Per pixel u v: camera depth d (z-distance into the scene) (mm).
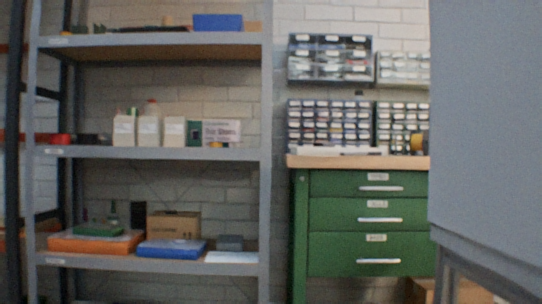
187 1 1798
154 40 1381
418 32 1786
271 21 1374
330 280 1792
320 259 1275
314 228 1275
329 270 1275
